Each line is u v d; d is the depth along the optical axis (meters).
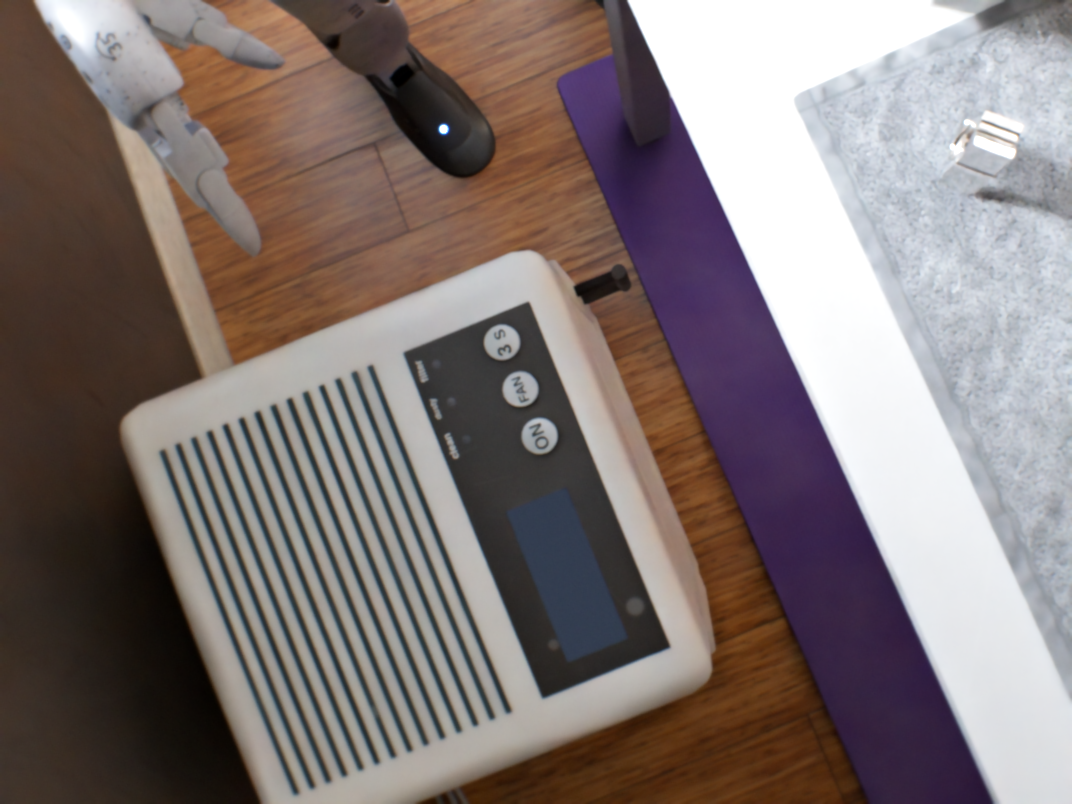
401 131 1.480
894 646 1.409
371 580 0.878
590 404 0.894
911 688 1.404
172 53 1.490
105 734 0.871
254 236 0.763
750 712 1.410
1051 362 0.676
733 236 1.457
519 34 1.492
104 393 1.112
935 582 0.668
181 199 1.471
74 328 1.104
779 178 0.691
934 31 0.699
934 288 0.680
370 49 1.208
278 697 0.867
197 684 1.052
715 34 0.699
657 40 0.699
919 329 0.678
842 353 0.681
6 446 0.905
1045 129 0.689
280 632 0.874
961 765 1.394
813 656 1.407
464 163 1.456
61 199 1.186
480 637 0.872
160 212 1.417
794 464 1.430
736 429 1.434
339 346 0.896
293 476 0.885
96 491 1.019
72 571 0.925
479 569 0.879
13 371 0.961
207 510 0.882
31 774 0.761
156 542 1.092
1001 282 0.681
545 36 1.492
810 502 1.426
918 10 0.701
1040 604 0.662
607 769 1.403
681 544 1.241
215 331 1.434
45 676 0.827
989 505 0.668
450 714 0.866
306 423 0.889
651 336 1.455
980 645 0.664
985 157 0.621
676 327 1.446
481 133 1.459
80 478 1.000
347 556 0.877
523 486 0.884
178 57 1.489
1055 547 0.666
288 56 1.489
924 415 0.677
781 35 0.699
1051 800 0.655
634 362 1.452
